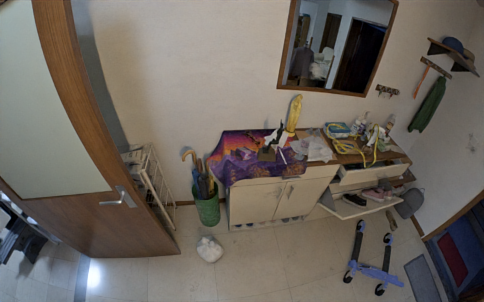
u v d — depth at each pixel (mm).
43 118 383
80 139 481
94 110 441
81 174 600
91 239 977
